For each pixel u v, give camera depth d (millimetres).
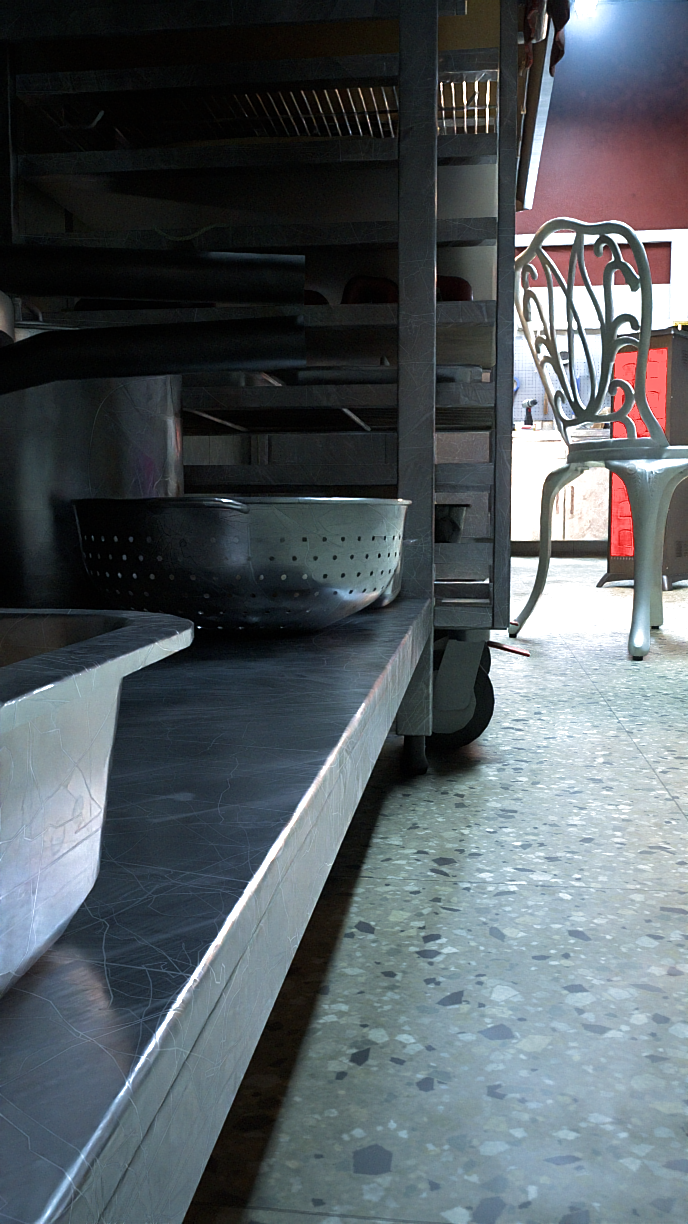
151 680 552
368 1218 424
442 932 716
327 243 1217
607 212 7606
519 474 7362
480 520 2806
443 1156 465
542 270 7700
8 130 1237
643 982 639
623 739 1339
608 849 895
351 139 1203
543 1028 581
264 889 252
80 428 843
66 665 153
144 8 1173
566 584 4451
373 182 1291
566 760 1223
